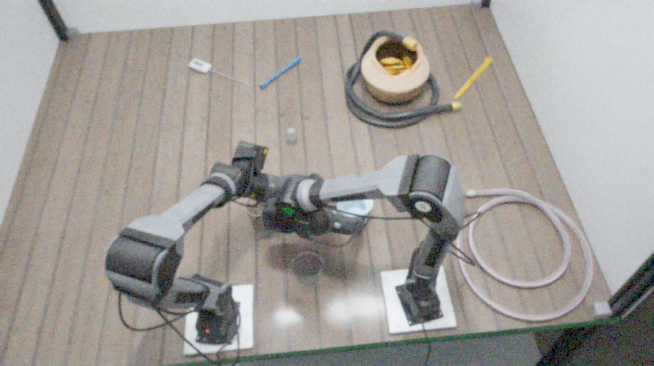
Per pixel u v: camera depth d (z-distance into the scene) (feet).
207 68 5.264
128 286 2.545
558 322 3.744
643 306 6.260
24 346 3.718
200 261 4.075
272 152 4.686
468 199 4.359
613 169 3.687
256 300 3.881
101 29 5.664
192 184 4.500
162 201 4.404
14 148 4.592
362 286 3.929
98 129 4.882
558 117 4.429
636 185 3.441
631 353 5.945
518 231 4.175
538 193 4.380
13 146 4.580
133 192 4.463
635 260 3.527
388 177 2.785
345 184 2.960
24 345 3.722
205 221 4.283
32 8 5.122
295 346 3.679
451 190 2.701
